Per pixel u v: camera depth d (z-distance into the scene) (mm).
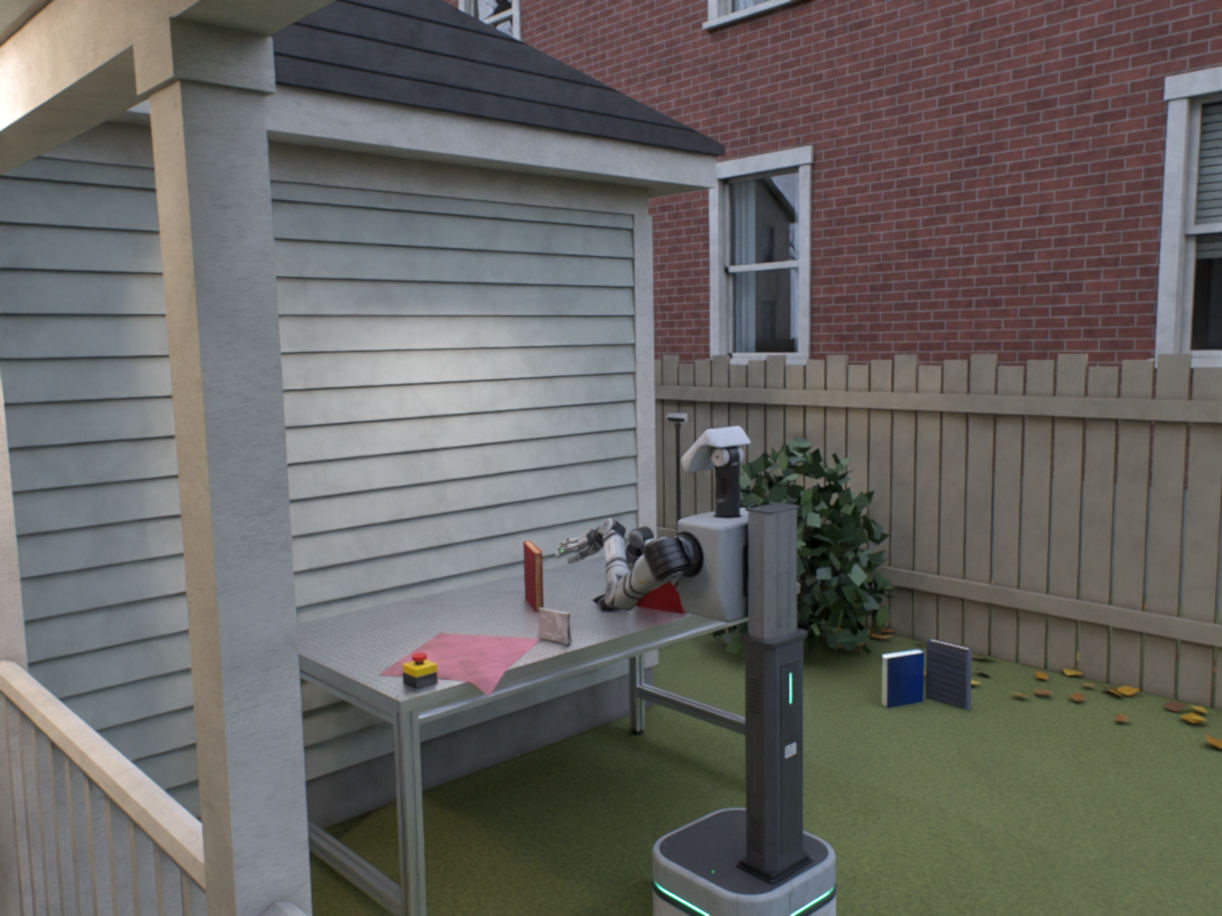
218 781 1421
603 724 4546
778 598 2684
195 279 1313
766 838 2735
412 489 3785
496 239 3949
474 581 4007
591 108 3947
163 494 3170
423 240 3725
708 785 3913
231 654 1383
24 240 2866
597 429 4380
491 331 3968
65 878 2303
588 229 4276
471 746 4056
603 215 4317
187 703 3264
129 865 2000
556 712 4352
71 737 2108
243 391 1366
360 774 3722
